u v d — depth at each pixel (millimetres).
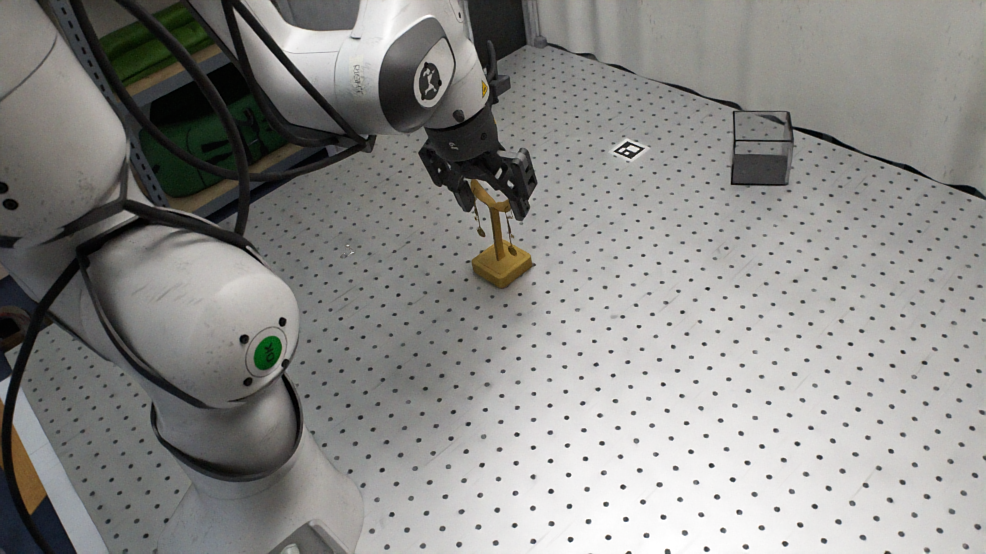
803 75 1088
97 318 484
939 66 929
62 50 401
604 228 1037
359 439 834
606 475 756
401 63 638
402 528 745
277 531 658
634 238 1012
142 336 460
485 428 820
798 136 1130
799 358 826
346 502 735
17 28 366
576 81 1344
